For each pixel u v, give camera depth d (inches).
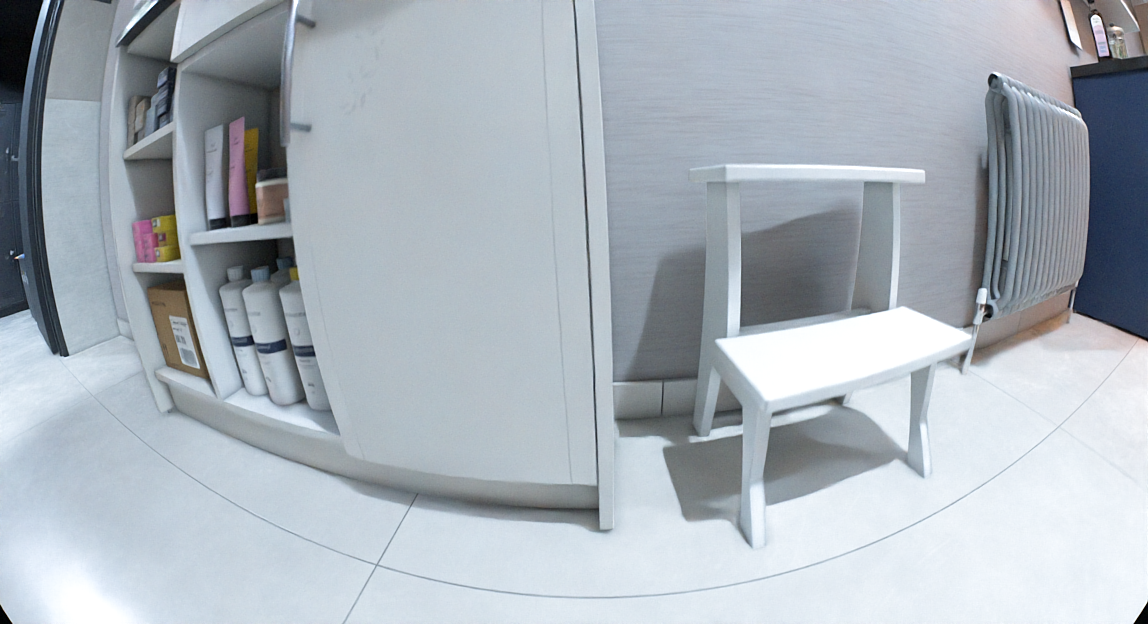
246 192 18.37
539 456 14.96
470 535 15.48
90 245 27.61
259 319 18.13
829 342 16.19
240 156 17.59
